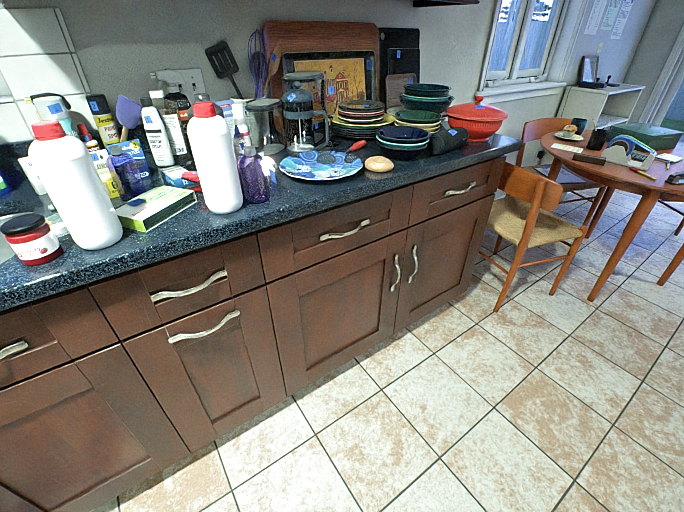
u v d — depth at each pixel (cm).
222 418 105.1
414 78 154.7
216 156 65.1
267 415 125.9
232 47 109.7
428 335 159.8
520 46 210.5
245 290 84.7
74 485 83.4
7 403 62.7
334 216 90.5
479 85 191.3
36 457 72.9
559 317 169.7
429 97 131.7
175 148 100.7
